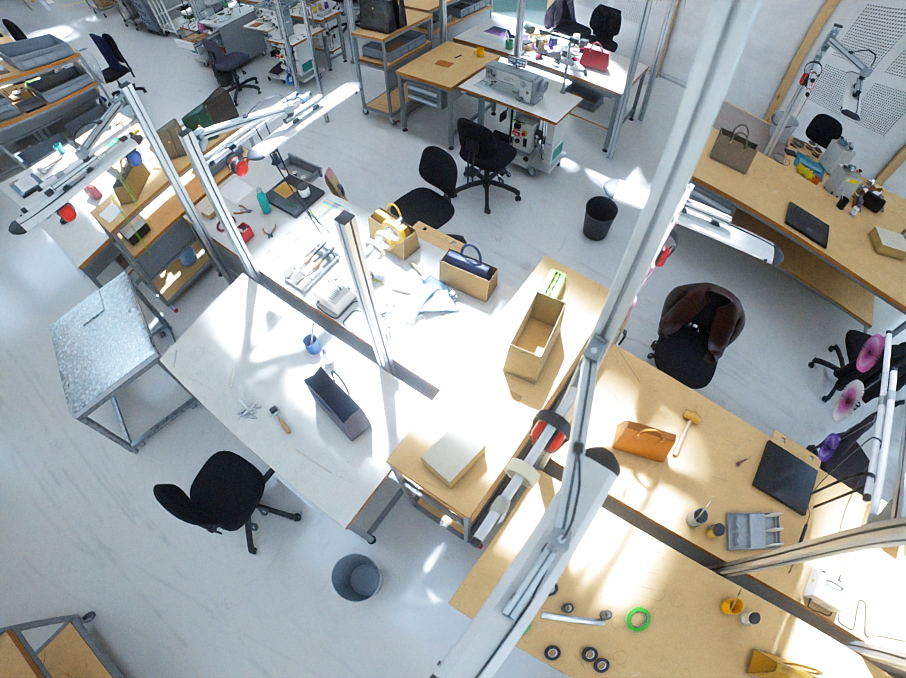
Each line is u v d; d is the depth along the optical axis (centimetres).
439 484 199.6
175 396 331.6
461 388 222.1
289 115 214.3
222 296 286.3
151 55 643.8
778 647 186.1
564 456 240.3
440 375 261.9
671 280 395.1
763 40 454.3
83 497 285.2
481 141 363.8
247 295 286.8
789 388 344.6
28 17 731.2
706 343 306.2
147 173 300.4
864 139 459.8
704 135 68.6
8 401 321.0
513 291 290.8
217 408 248.2
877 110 431.2
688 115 67.7
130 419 319.7
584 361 126.9
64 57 423.6
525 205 434.2
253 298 285.7
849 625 189.4
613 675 185.1
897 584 198.7
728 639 190.3
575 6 567.0
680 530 220.3
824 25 405.9
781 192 333.2
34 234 424.3
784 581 203.1
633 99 542.3
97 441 308.5
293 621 258.0
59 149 374.4
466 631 104.4
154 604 253.3
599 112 470.6
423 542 287.9
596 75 430.5
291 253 303.8
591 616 200.2
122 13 754.0
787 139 391.2
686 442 244.0
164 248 329.0
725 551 213.6
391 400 254.0
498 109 515.1
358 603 266.8
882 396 148.1
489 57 441.5
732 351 361.0
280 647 248.6
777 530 212.9
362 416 231.6
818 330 374.2
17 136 446.5
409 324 277.7
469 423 213.6
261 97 538.8
